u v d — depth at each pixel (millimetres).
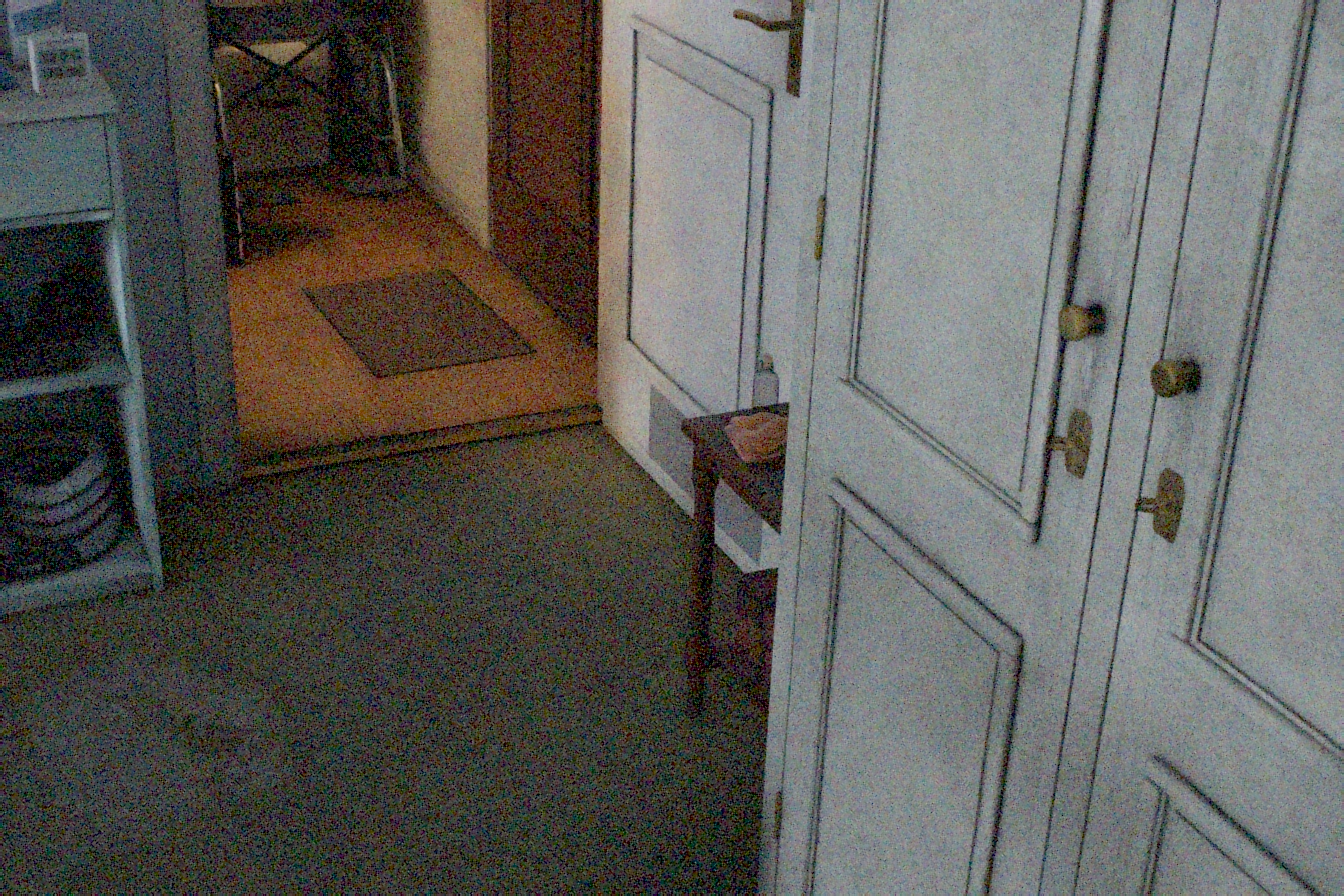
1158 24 1363
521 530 3486
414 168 5404
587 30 4028
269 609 3195
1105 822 1590
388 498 3588
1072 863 1648
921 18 1653
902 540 1827
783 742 2183
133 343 3027
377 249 4888
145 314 3387
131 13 3152
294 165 5516
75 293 3220
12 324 2976
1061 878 1669
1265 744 1379
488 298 4585
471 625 3168
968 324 1662
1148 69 1381
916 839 1907
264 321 4402
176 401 3484
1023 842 1720
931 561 1789
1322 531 1283
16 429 3352
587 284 4274
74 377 3022
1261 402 1320
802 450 2015
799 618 2089
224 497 3570
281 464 3702
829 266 1892
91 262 3282
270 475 3673
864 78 1746
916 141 1694
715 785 2772
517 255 4703
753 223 3088
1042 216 1531
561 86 4208
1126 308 1452
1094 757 1591
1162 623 1472
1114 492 1504
